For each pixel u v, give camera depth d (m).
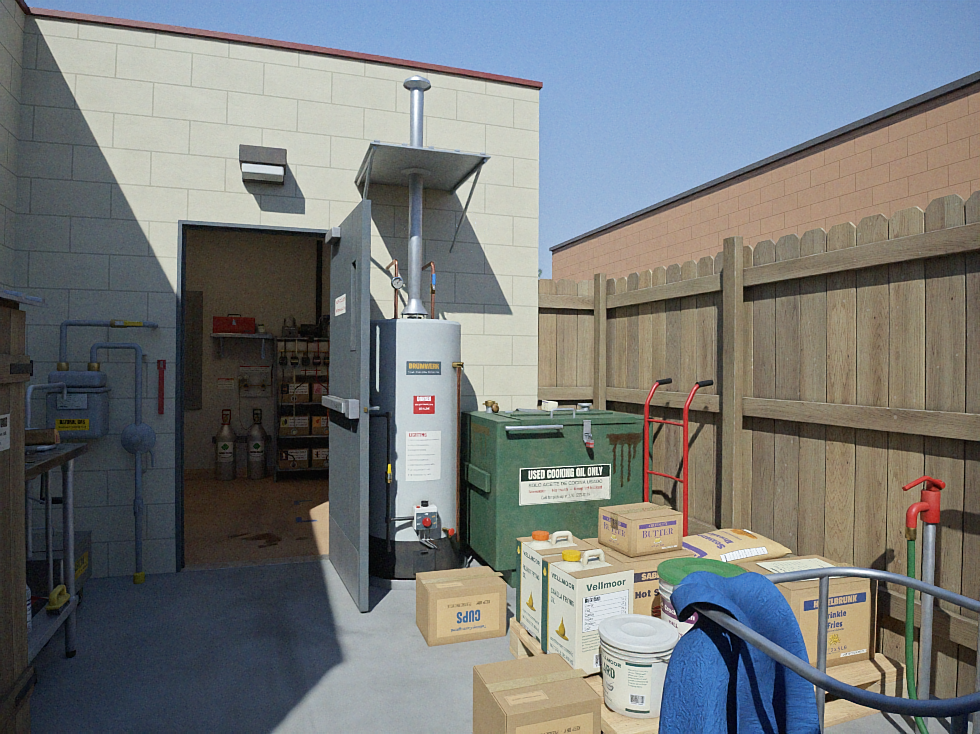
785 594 2.126
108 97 3.404
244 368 6.557
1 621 1.648
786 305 2.822
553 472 3.409
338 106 3.819
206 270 6.457
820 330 2.639
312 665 2.455
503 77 4.151
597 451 3.497
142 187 3.464
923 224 2.197
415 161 3.451
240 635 2.714
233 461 6.366
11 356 1.695
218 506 5.177
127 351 3.441
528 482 3.361
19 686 1.716
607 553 2.477
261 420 6.634
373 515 3.447
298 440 6.757
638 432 3.584
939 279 2.141
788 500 2.796
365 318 2.986
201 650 2.558
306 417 6.355
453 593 2.675
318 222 3.781
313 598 3.172
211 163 3.583
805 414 2.665
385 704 2.176
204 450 6.448
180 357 3.538
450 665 2.475
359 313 3.013
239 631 2.755
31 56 3.277
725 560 2.554
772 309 2.905
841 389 2.534
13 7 3.110
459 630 2.683
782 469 2.834
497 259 4.156
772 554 2.622
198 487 5.950
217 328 6.259
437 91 4.023
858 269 2.460
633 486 3.573
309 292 6.797
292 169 3.731
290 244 6.732
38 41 3.287
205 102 3.571
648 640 1.872
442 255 4.034
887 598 2.272
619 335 4.223
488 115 4.137
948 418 2.069
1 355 1.630
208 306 6.463
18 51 3.204
